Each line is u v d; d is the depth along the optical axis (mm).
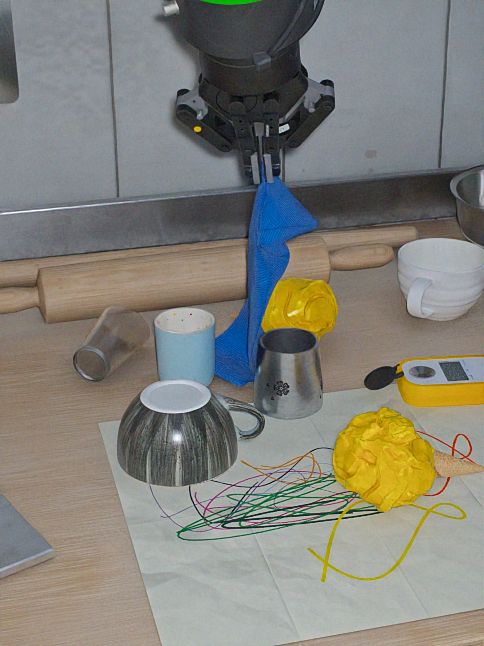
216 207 1428
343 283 1328
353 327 1229
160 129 1396
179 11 845
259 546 896
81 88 1354
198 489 964
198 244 1354
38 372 1147
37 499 955
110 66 1352
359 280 1335
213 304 1282
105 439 1034
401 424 915
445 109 1474
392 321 1241
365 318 1248
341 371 1144
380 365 1154
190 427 960
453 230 1468
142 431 965
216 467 974
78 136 1376
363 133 1460
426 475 911
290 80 917
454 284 1198
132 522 924
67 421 1064
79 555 889
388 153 1480
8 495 961
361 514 931
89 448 1024
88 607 836
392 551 889
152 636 808
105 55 1345
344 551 889
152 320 1248
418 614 824
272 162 998
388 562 877
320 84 940
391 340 1202
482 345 1190
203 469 967
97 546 899
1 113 1344
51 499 955
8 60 1257
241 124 947
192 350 1080
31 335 1219
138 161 1406
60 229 1392
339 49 1409
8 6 1241
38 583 860
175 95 1384
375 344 1194
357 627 813
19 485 973
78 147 1382
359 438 919
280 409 1058
